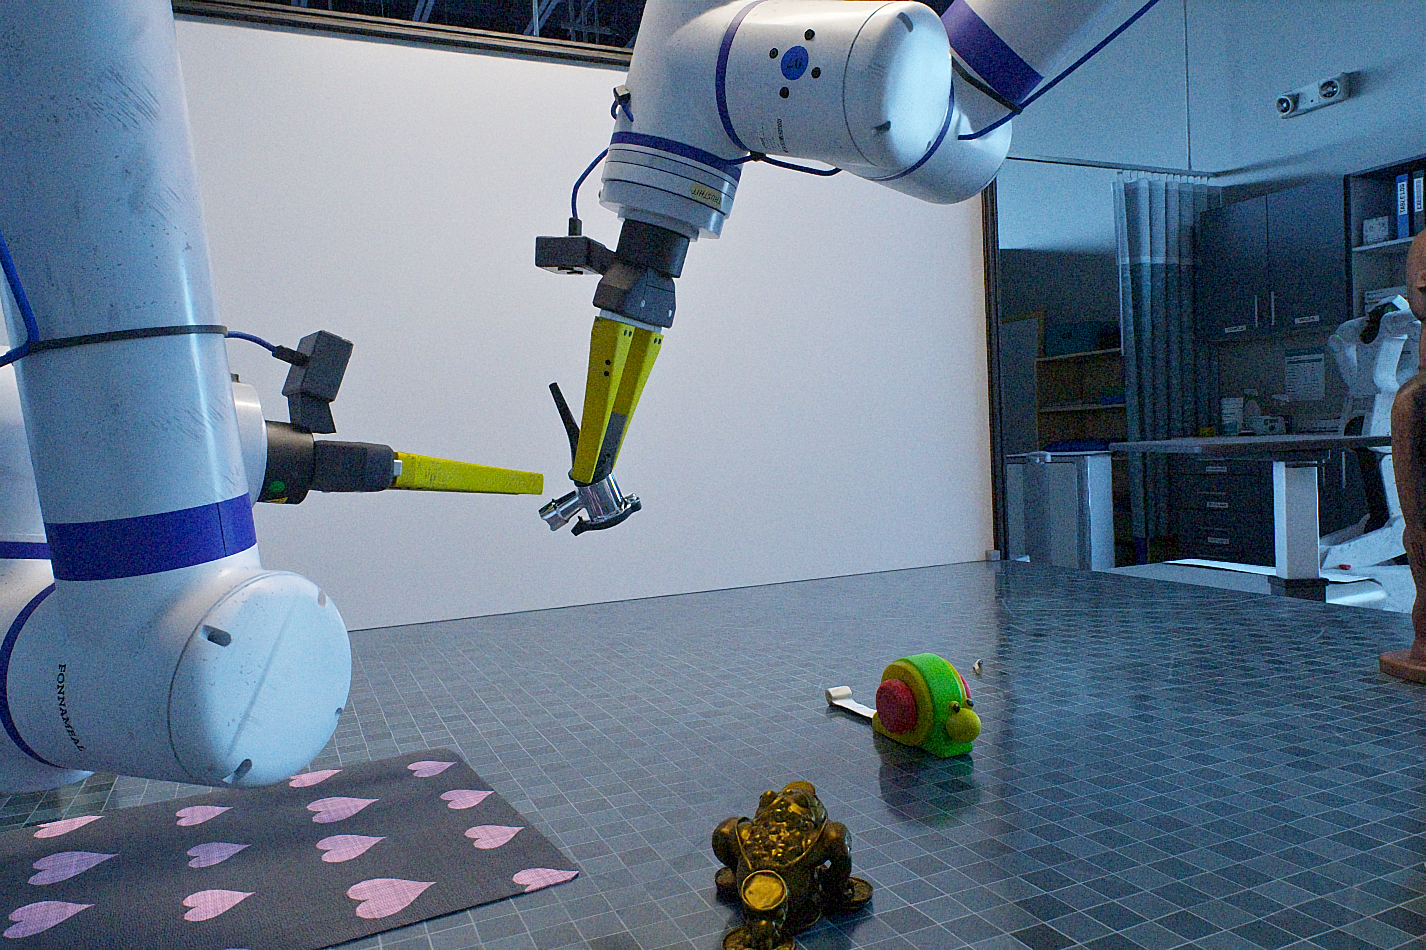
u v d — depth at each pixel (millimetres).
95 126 409
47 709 443
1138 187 5450
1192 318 5616
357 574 1323
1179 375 5569
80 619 435
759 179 1559
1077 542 4300
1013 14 670
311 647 469
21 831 638
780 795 506
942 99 644
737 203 1544
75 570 431
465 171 1375
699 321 1520
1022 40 676
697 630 1218
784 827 483
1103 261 6544
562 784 684
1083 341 6280
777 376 1576
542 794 666
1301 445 1898
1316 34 5167
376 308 1329
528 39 1389
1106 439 6205
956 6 699
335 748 792
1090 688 872
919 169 710
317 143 1297
